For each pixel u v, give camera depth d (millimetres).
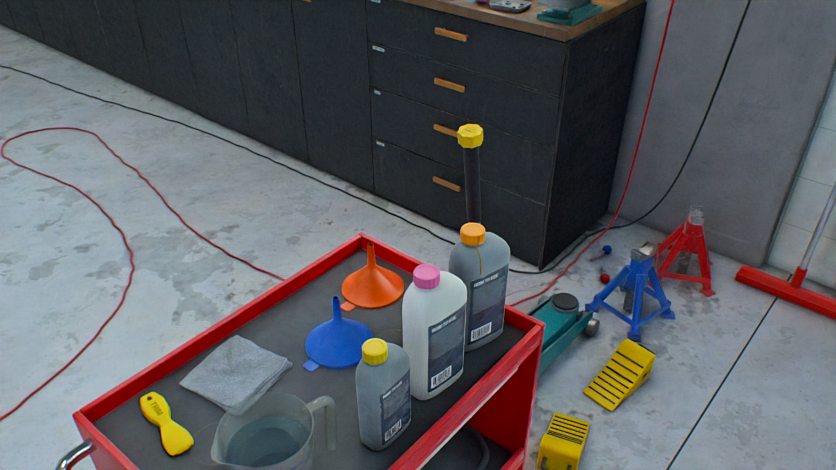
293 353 1192
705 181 2688
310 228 2944
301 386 1130
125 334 2408
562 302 2357
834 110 2335
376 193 3145
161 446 1032
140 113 3874
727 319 2476
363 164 3109
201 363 1158
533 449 2014
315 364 1167
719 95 2500
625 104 2730
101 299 2561
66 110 3905
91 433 1016
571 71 2246
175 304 2539
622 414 2121
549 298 2408
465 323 1150
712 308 2525
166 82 3912
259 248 2825
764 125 2447
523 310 2514
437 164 2802
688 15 2441
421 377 1070
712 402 2160
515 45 2301
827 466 1968
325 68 2974
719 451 2009
